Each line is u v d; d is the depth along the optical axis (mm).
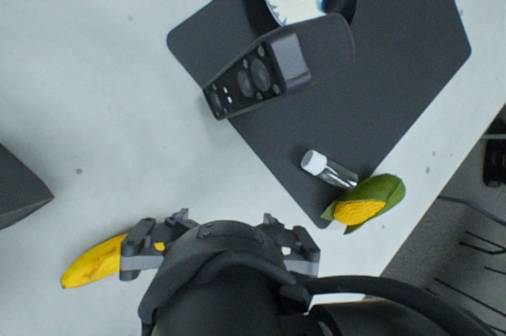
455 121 535
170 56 297
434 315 67
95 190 279
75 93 263
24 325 264
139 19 280
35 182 235
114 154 283
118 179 287
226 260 99
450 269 1902
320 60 178
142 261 162
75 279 256
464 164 1844
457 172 1818
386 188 389
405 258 1671
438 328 74
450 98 521
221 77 245
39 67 249
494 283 2206
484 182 1955
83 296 284
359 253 456
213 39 311
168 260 116
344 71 398
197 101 314
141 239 169
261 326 80
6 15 236
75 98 263
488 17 548
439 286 1864
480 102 566
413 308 72
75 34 258
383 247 481
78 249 278
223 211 342
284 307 113
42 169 258
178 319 82
